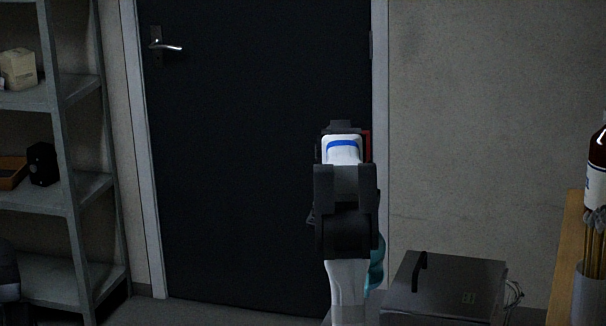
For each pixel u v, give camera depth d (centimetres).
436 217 310.0
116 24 318.0
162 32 315.5
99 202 352.2
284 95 310.9
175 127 329.6
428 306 150.7
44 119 344.5
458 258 164.4
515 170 294.1
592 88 275.1
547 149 287.8
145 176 340.5
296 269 338.2
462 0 277.0
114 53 323.0
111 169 343.3
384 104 299.2
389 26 287.8
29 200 325.4
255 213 333.8
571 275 119.5
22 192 331.8
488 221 304.5
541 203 295.9
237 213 336.3
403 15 284.9
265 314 349.6
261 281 345.4
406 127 300.1
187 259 352.0
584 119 279.9
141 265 358.3
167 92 324.7
